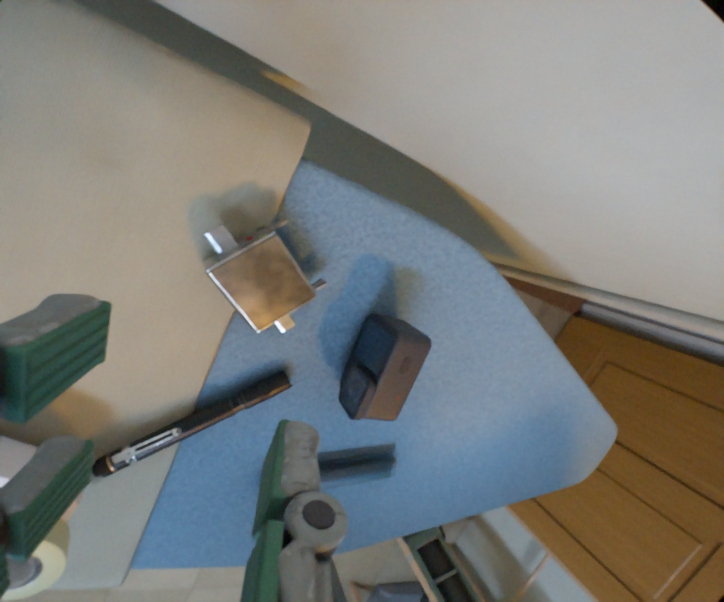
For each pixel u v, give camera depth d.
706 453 1.102
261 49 0.210
